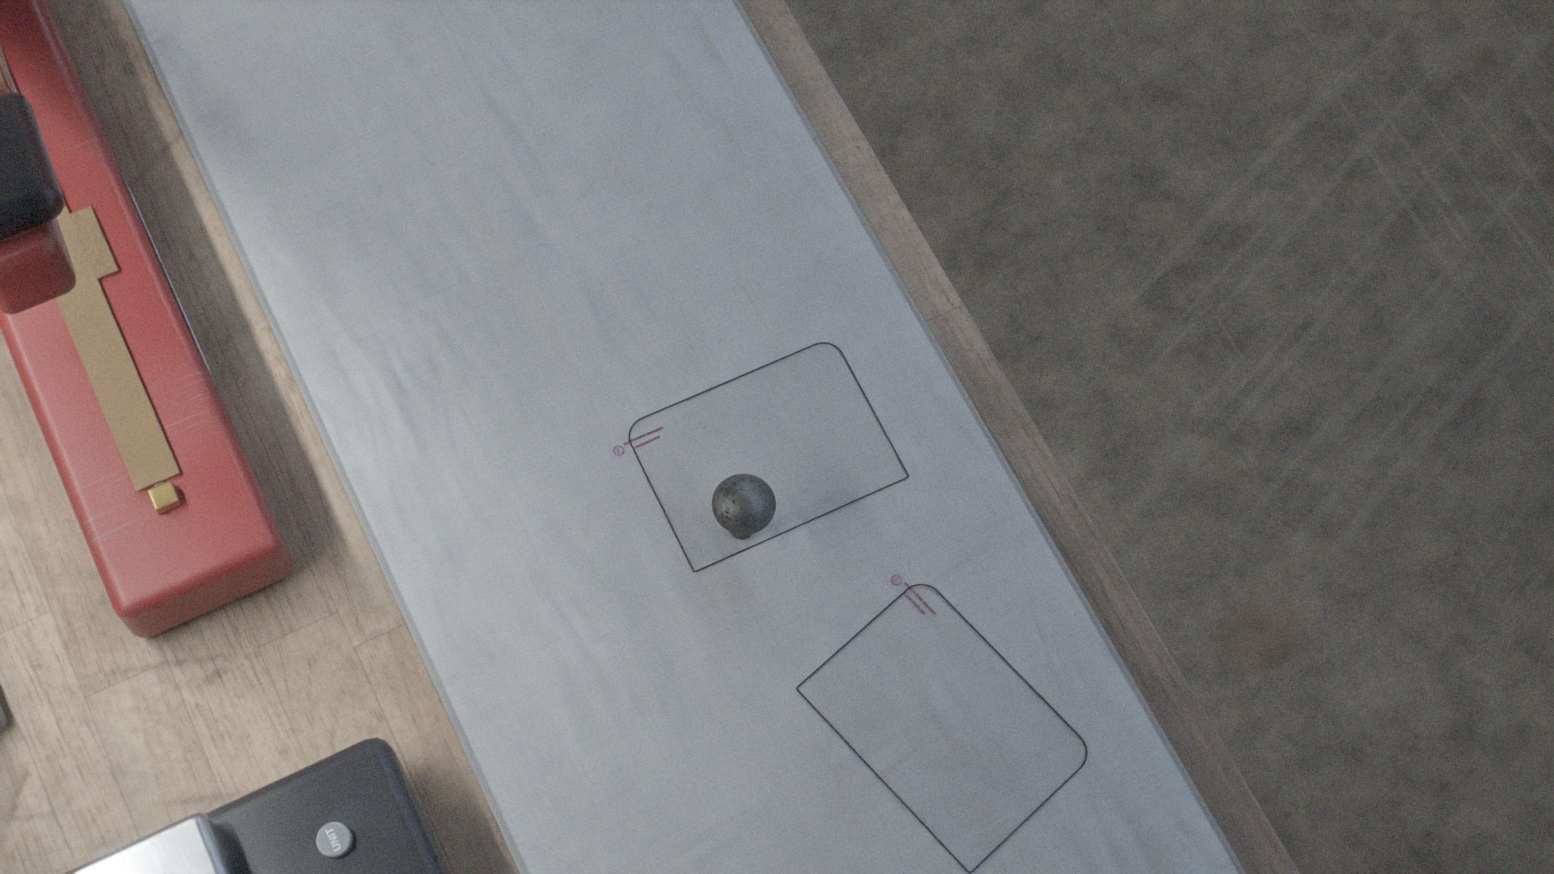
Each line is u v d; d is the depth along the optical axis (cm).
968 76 223.1
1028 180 218.5
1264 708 197.6
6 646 103.1
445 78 116.4
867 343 111.2
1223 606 201.3
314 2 118.0
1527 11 229.2
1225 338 212.4
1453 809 194.6
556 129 115.5
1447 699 198.6
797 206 114.2
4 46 110.2
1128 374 210.4
